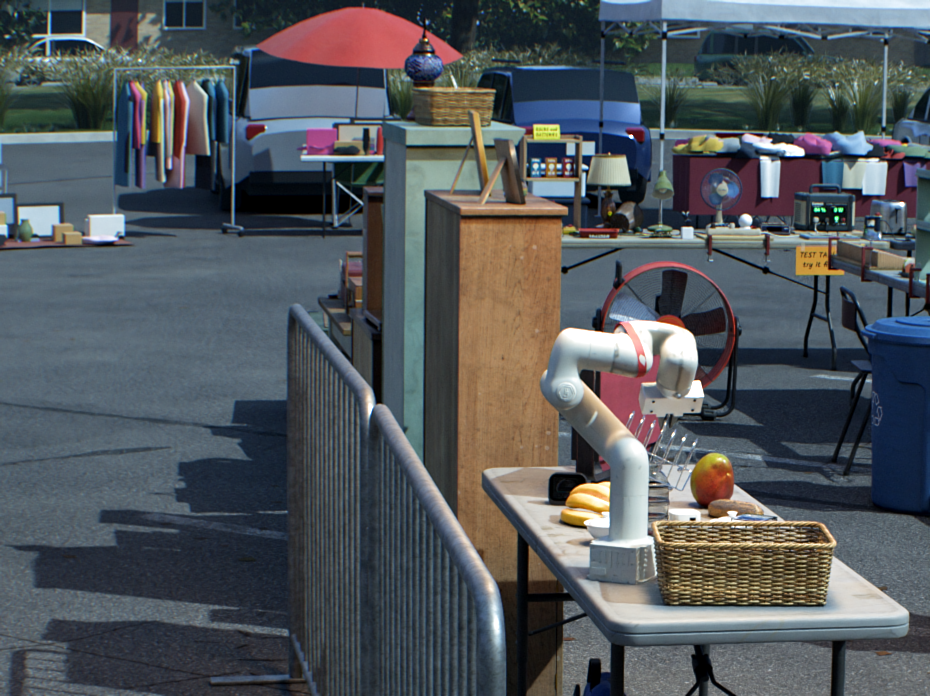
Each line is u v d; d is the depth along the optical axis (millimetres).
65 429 12165
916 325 10365
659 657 7965
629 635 5063
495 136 8025
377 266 9327
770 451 11926
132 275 19855
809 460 11703
